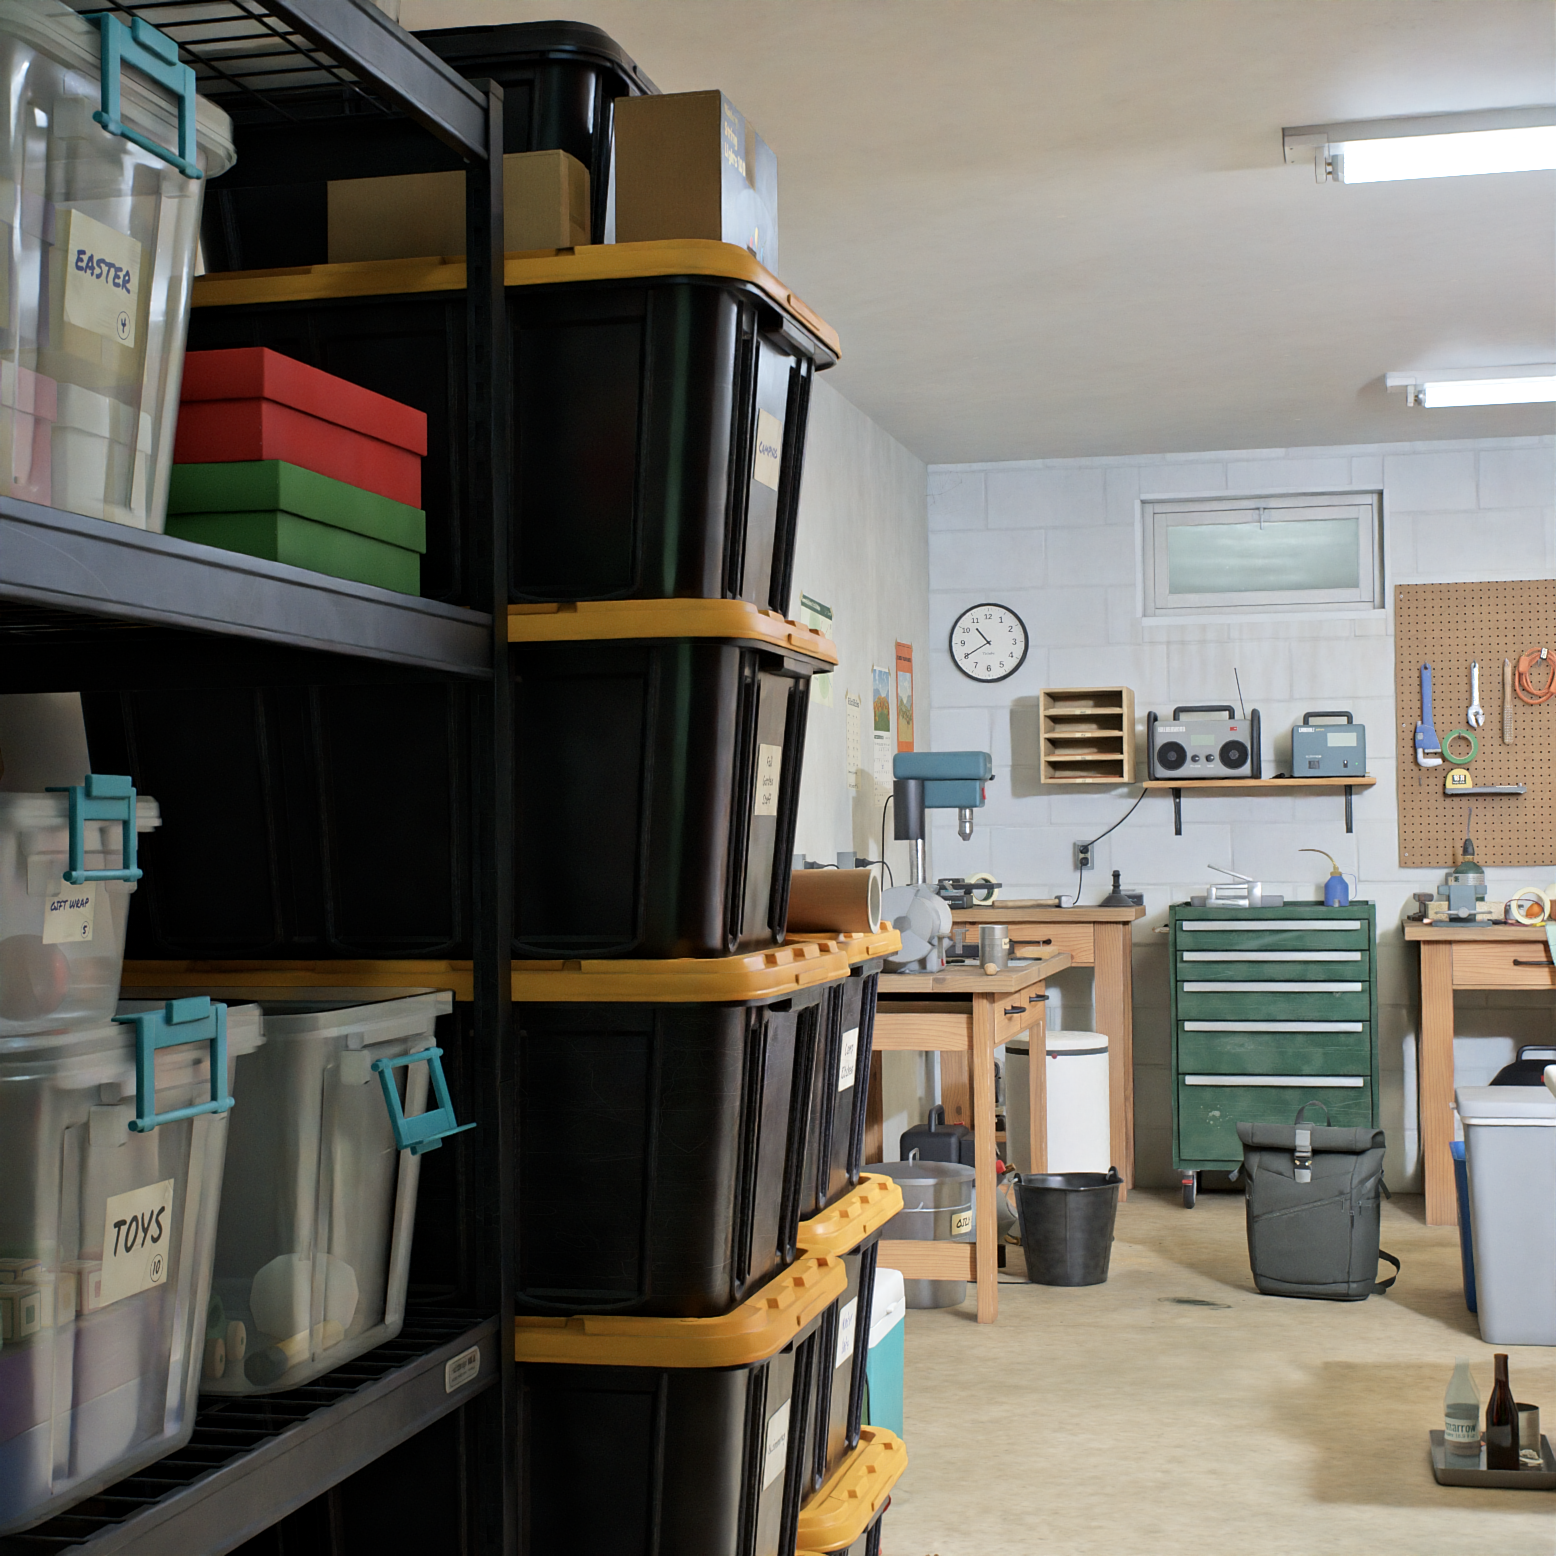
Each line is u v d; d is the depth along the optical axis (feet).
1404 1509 14.275
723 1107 8.051
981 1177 19.851
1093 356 21.784
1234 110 14.391
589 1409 8.089
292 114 8.878
